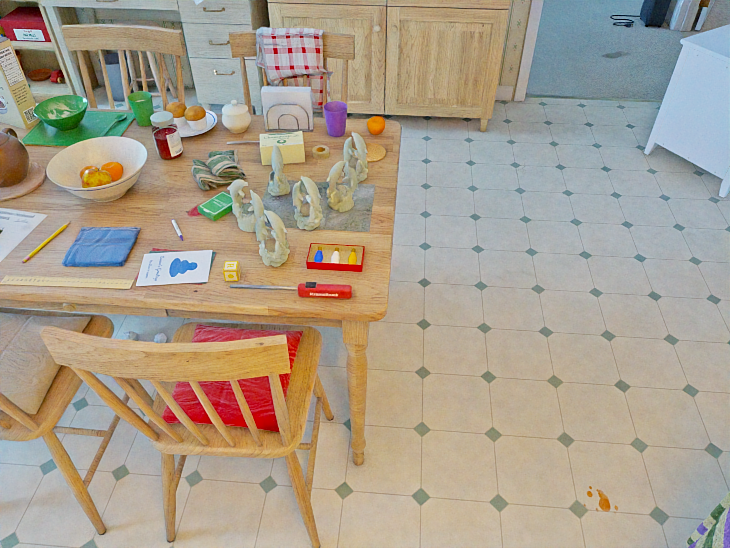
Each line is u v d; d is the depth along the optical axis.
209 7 2.945
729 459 1.852
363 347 1.446
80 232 1.469
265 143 1.682
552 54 4.091
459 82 3.105
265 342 1.003
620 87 3.724
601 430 1.928
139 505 1.744
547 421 1.952
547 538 1.673
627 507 1.739
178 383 1.483
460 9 2.856
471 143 3.233
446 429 1.931
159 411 1.454
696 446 1.885
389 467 1.833
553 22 4.523
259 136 1.830
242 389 1.457
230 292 1.331
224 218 1.529
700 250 2.581
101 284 1.346
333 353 2.162
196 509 1.735
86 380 1.108
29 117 1.857
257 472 1.821
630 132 3.318
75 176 1.601
